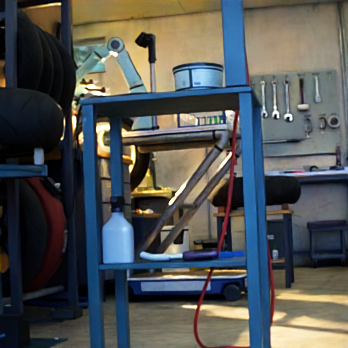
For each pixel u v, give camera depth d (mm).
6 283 3108
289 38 7250
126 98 2154
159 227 4218
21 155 2897
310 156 7132
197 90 2113
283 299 4030
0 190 3144
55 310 2533
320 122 7100
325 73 7122
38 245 3127
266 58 7282
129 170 4948
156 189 6959
